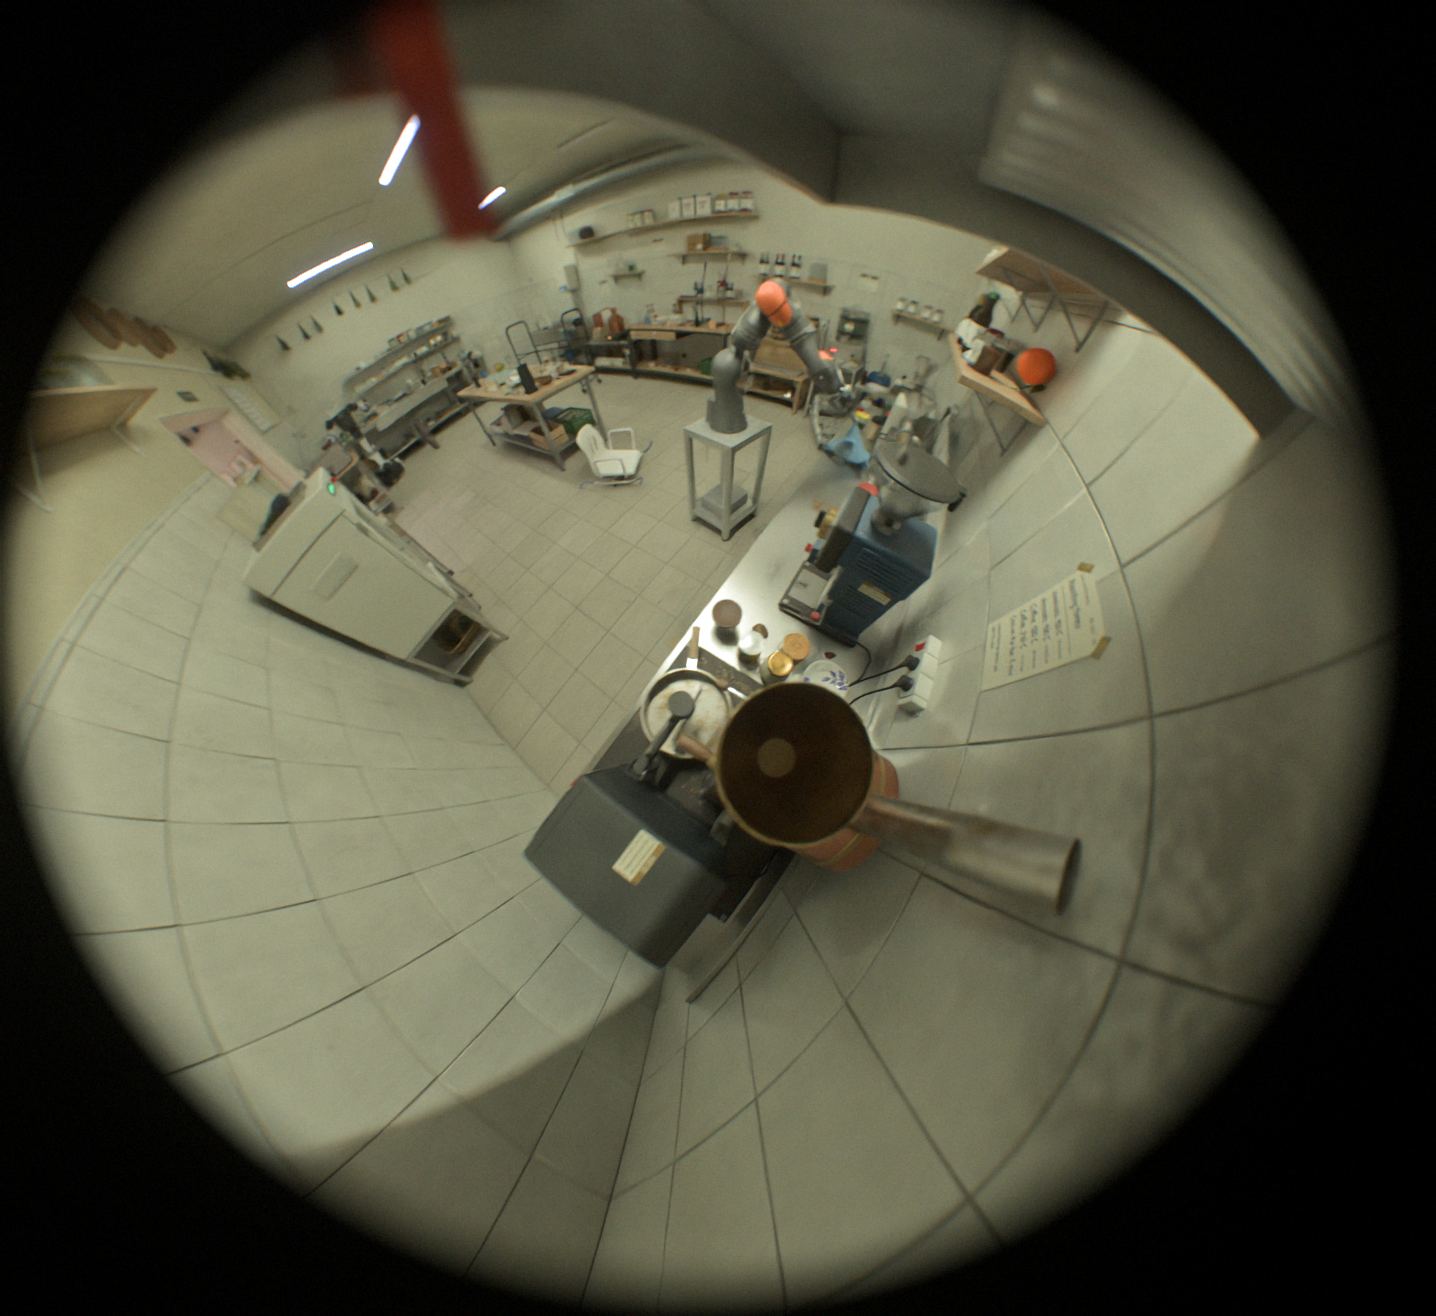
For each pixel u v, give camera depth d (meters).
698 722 0.733
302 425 1.960
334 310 1.421
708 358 3.266
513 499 2.539
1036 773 0.185
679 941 0.308
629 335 3.199
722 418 1.394
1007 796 0.206
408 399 2.961
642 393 3.541
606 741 0.777
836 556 0.638
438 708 1.202
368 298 1.694
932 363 1.147
